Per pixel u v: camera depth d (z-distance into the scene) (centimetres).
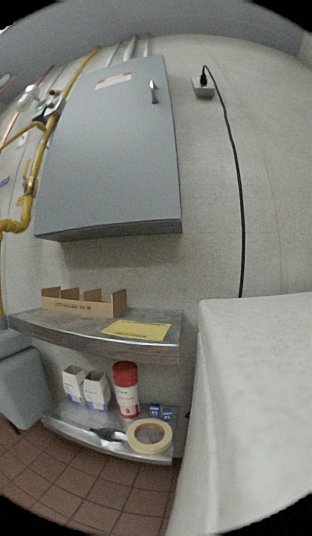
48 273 47.6
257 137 35.8
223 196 38.3
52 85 58.2
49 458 30.2
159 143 30.0
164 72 30.5
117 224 31.7
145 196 30.2
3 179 57.4
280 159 34.8
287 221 34.8
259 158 36.2
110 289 43.3
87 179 32.9
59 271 46.7
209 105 39.0
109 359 43.0
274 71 31.3
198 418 14.1
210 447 6.2
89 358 44.3
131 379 34.3
